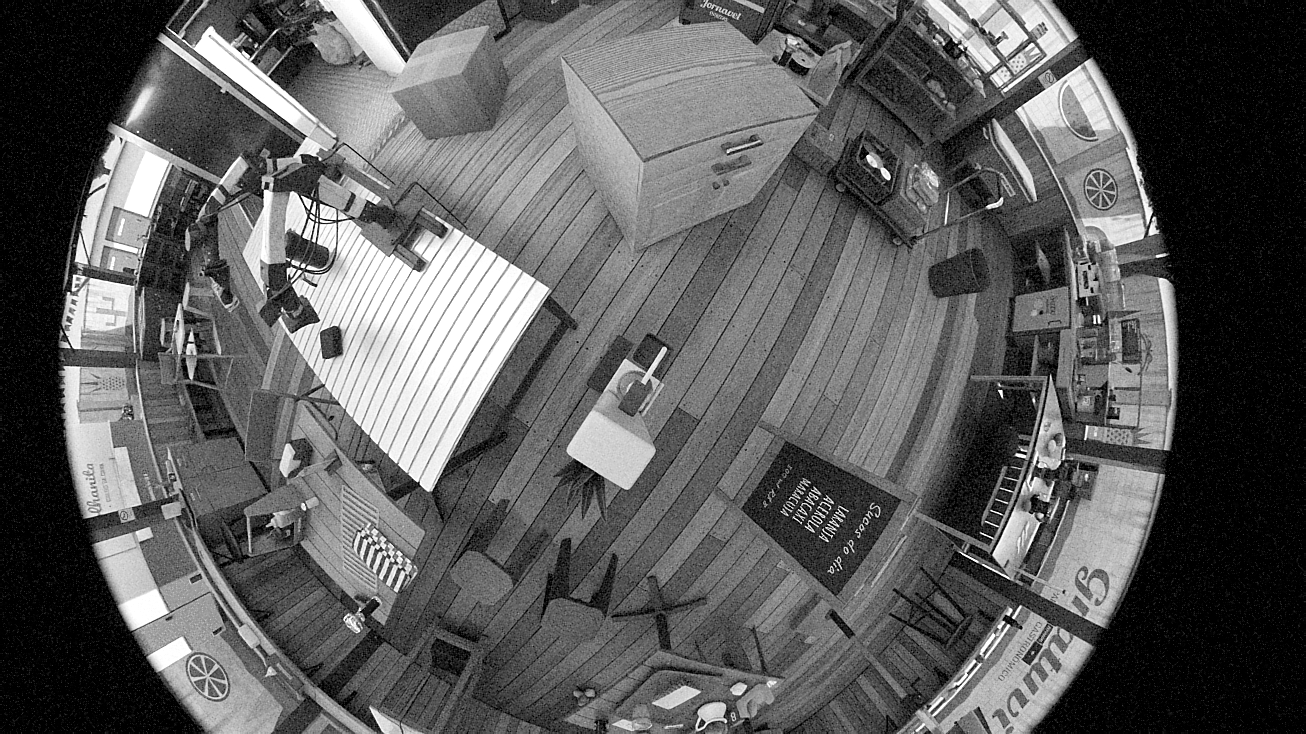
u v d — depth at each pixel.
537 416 1.559
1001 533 0.723
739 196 1.408
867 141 1.342
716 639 1.495
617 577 1.516
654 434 1.540
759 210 1.576
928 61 0.972
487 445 1.278
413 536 0.795
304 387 1.549
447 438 0.820
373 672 1.122
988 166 1.098
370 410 0.822
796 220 1.575
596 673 1.486
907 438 1.533
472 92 1.240
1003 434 1.227
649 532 1.524
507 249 1.570
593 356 1.553
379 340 0.829
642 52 0.800
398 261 0.836
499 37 1.610
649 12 1.640
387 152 1.600
